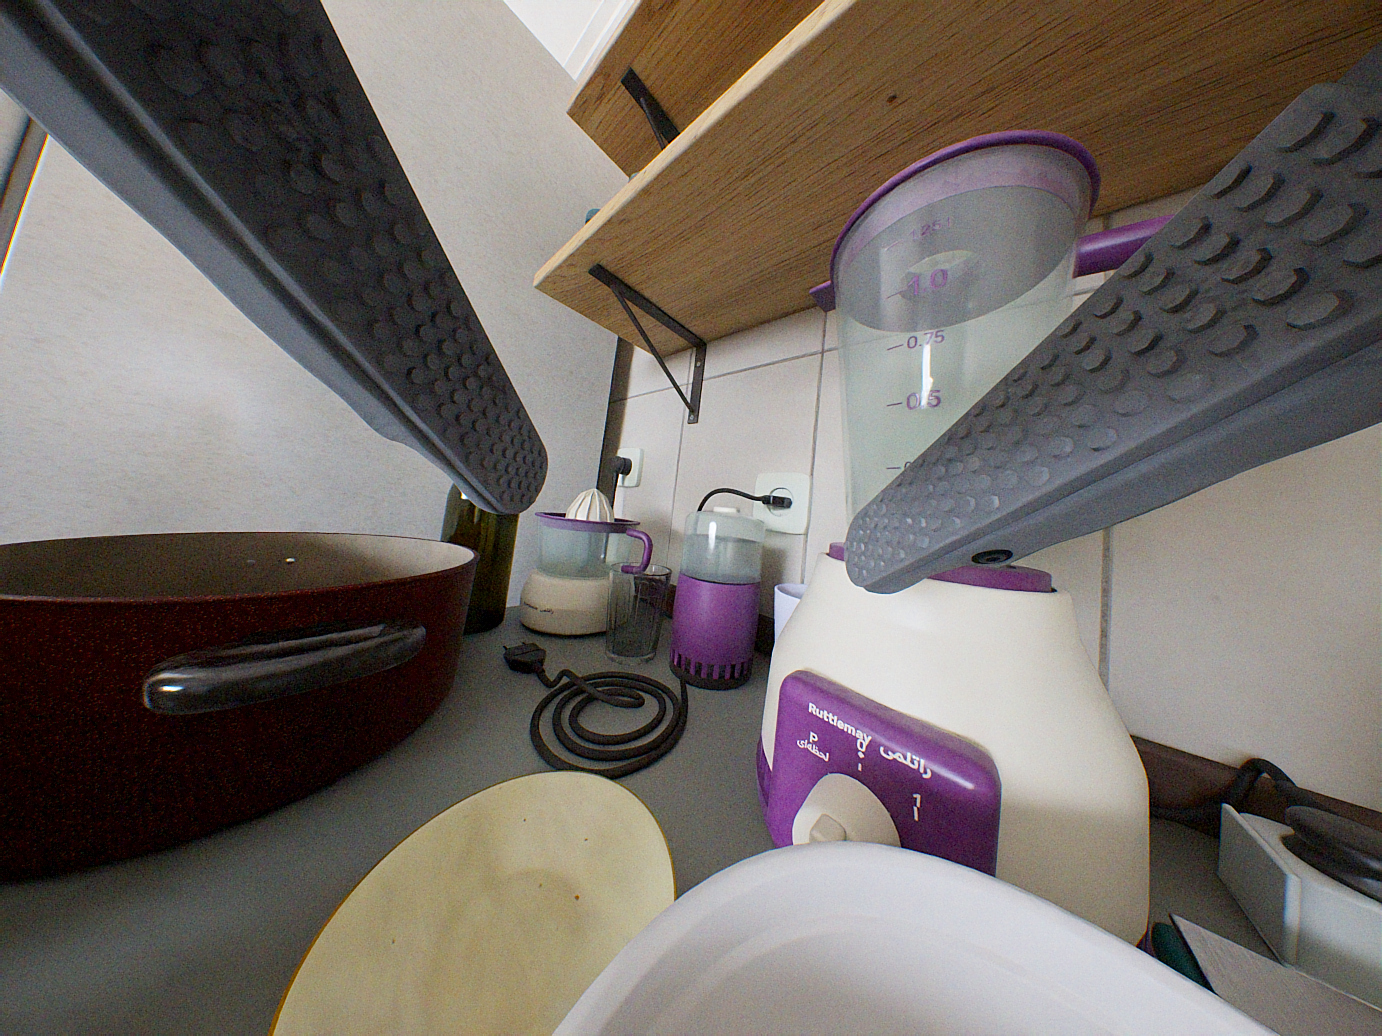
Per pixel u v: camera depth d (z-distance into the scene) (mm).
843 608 164
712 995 56
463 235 460
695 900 59
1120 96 195
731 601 316
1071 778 107
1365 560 179
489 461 75
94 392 258
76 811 111
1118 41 172
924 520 68
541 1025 94
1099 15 164
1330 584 186
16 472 234
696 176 280
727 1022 57
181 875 120
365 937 102
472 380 65
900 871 70
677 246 360
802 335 448
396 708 192
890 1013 64
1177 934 122
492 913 121
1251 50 166
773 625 401
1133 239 144
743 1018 58
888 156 248
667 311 485
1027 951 62
